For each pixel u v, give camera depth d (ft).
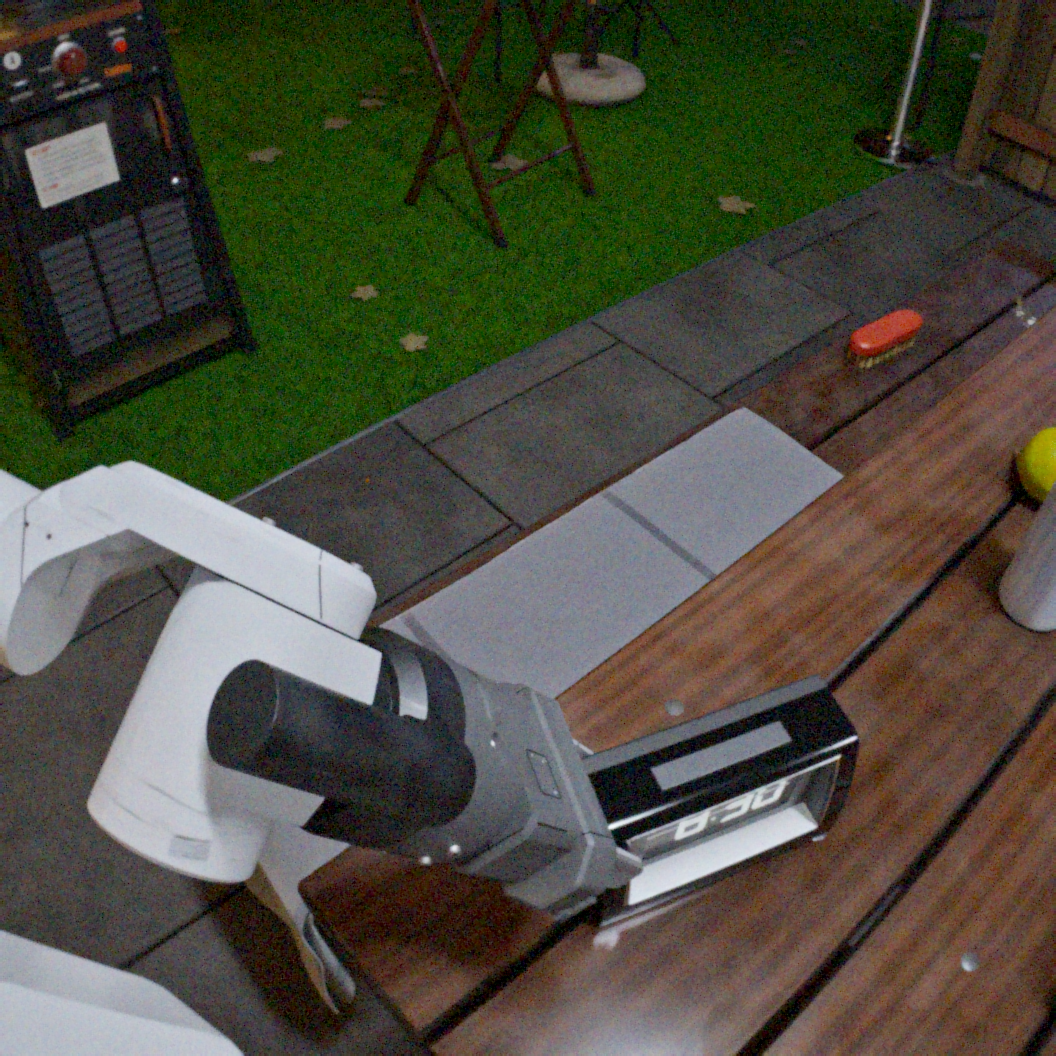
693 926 1.772
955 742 2.075
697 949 1.739
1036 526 2.186
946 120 11.540
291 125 10.430
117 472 1.033
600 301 7.857
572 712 2.121
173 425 6.600
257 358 7.216
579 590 3.630
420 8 7.359
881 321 4.865
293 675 0.917
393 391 6.929
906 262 8.583
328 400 6.843
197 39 13.028
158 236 6.190
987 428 2.891
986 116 9.460
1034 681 2.197
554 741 1.501
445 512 6.050
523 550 3.783
